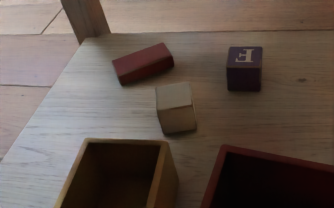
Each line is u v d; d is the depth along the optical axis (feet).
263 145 1.097
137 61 1.442
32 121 1.381
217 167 0.749
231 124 1.184
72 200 0.878
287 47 1.435
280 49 1.433
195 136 1.174
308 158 1.033
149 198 0.794
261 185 0.832
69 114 1.372
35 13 3.380
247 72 1.211
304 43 1.434
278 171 0.762
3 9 3.589
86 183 0.952
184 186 1.039
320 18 2.474
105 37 1.755
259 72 1.200
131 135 1.230
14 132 2.167
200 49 1.534
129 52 1.617
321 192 0.760
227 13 2.748
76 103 1.414
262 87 1.289
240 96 1.275
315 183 0.744
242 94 1.281
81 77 1.540
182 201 1.004
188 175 1.065
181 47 1.571
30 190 1.132
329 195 0.757
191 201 0.999
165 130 1.184
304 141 1.080
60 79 1.558
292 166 0.730
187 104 1.109
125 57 1.479
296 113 1.168
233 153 0.776
